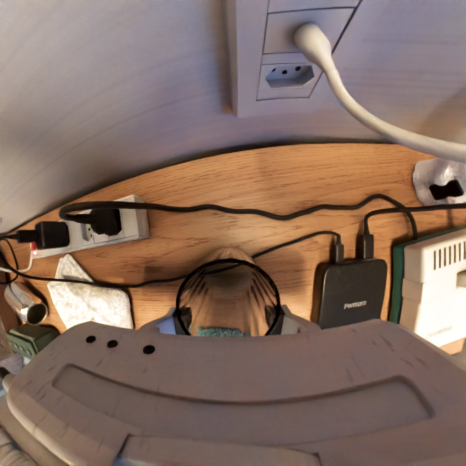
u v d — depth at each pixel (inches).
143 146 6.52
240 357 2.39
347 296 5.32
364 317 5.01
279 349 2.35
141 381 2.09
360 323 2.21
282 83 2.93
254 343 2.66
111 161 7.20
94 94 3.15
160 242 8.43
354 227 5.72
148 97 3.77
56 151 5.09
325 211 6.15
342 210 5.87
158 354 2.70
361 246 5.31
